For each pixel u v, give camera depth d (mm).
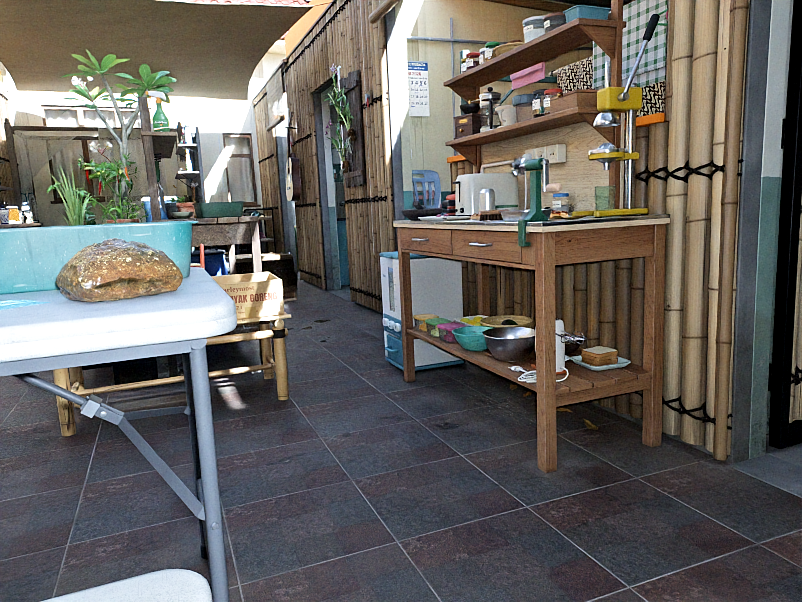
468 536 1578
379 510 1733
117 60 4101
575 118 2172
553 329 1860
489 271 3132
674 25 1915
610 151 1911
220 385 3077
